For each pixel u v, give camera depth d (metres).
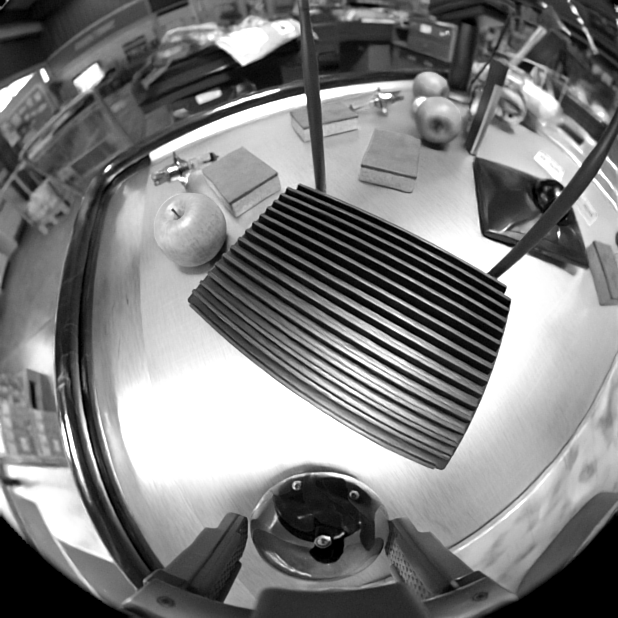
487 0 0.126
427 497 0.094
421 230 0.200
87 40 2.864
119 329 0.190
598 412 0.071
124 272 0.225
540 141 0.285
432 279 0.127
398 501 0.097
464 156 0.253
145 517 0.091
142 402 0.154
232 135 0.316
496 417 0.114
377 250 0.140
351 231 0.155
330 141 0.280
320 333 0.119
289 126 0.310
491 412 0.117
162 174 0.246
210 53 0.781
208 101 1.023
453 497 0.089
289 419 0.136
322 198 0.171
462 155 0.254
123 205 0.290
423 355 0.117
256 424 0.135
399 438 0.096
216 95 1.017
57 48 2.240
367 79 0.356
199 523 0.097
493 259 0.178
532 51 0.248
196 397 0.146
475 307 0.118
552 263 0.166
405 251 0.138
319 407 0.100
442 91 0.291
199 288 0.150
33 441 0.351
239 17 1.171
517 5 1.288
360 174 0.229
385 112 0.306
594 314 0.127
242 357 0.160
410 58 1.399
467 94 0.322
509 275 0.168
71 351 0.145
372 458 0.117
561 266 0.163
